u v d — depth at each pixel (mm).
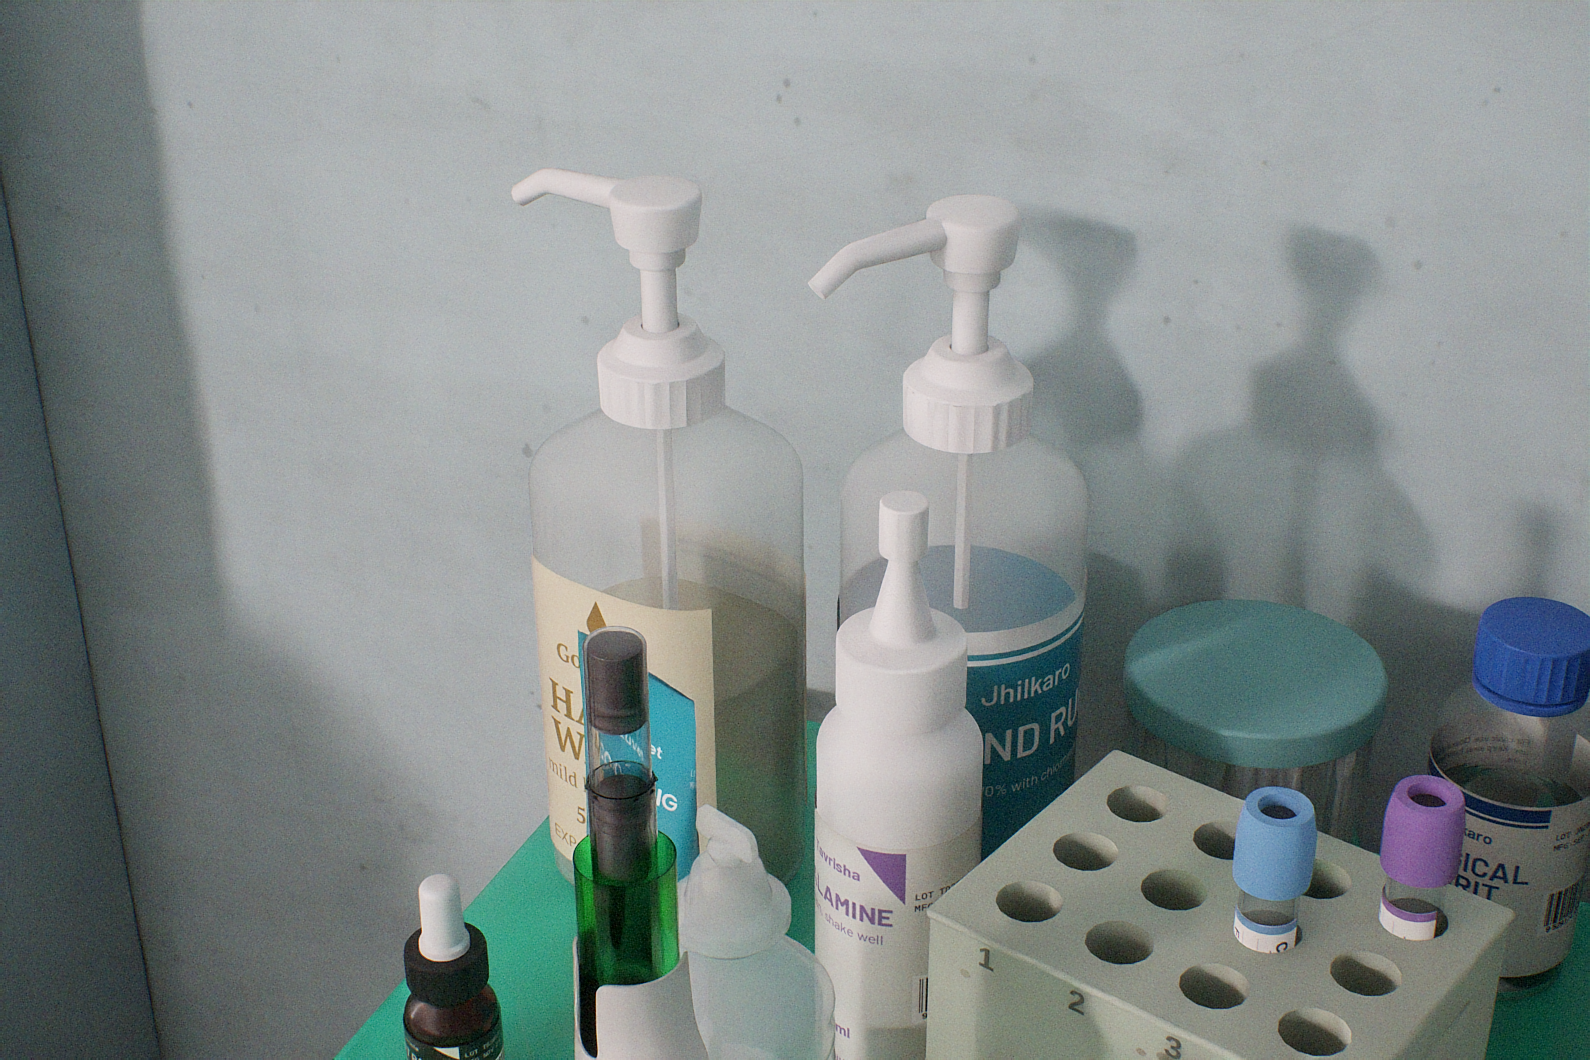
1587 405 645
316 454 844
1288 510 697
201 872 979
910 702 529
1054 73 664
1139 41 649
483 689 864
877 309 722
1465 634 692
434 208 773
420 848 918
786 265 728
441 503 831
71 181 832
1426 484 675
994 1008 494
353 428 831
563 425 793
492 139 751
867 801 539
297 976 985
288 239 804
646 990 410
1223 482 702
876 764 536
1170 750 619
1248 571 712
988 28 665
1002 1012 493
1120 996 469
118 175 822
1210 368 686
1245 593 716
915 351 724
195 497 879
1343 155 641
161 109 800
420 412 816
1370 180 641
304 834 942
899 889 549
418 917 937
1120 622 739
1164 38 646
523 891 675
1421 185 636
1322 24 627
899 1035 571
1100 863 521
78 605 930
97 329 860
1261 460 693
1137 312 687
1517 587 679
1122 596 734
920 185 697
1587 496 657
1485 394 656
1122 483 716
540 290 771
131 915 1003
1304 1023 468
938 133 687
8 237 851
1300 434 684
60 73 811
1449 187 633
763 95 704
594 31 718
